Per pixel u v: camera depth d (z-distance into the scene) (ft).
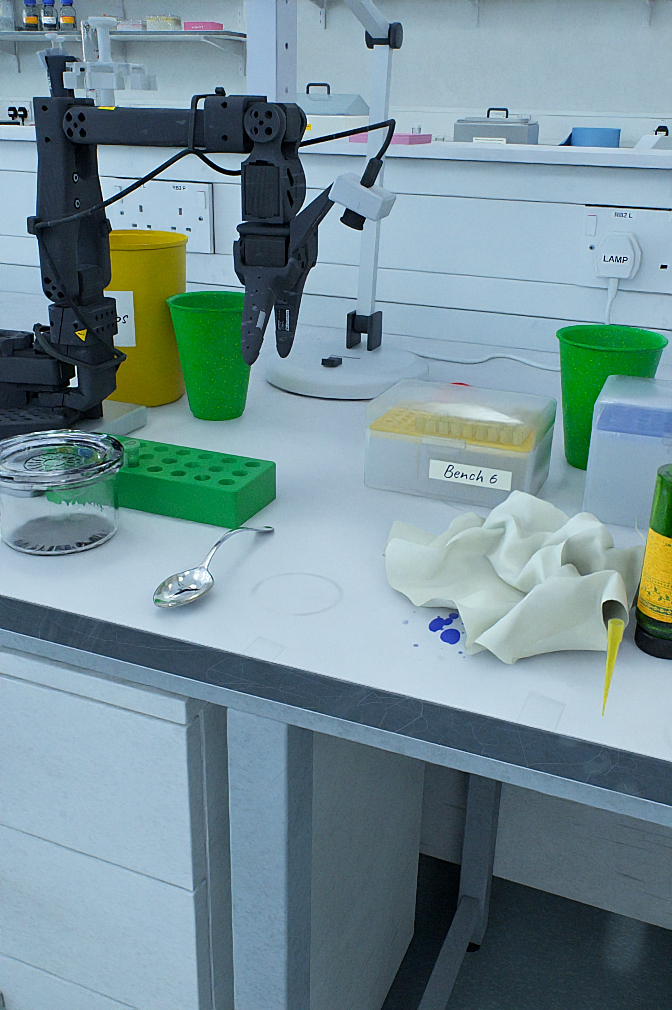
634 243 3.425
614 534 2.160
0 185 4.480
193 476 2.179
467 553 1.962
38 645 1.990
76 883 2.329
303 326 4.088
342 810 3.108
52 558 1.985
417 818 4.133
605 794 1.588
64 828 2.275
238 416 2.891
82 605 1.804
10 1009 2.631
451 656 1.666
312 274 4.027
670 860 4.259
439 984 4.124
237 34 13.207
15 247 4.563
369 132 3.206
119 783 2.147
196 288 4.264
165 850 2.164
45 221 2.282
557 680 1.604
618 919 4.943
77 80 5.431
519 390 3.240
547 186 3.549
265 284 2.158
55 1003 2.538
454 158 3.547
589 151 3.438
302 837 1.988
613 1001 4.488
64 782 2.218
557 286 3.658
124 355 2.556
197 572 1.879
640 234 3.455
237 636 1.712
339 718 1.627
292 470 2.489
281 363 3.208
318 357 3.275
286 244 2.172
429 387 3.250
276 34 3.999
